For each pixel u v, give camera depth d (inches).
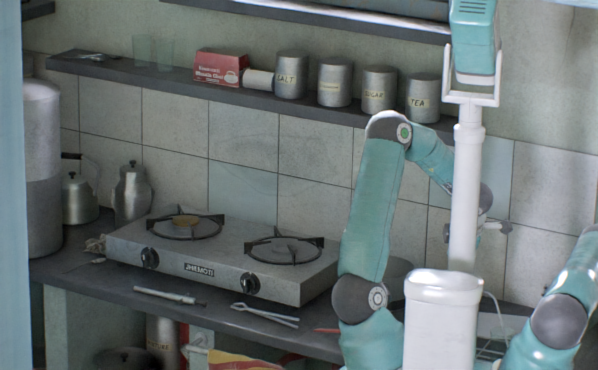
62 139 178.97
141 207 169.81
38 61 177.66
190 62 167.31
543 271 152.28
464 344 110.98
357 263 121.55
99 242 164.21
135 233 161.40
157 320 169.76
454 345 110.97
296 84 156.75
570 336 117.66
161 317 169.47
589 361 142.98
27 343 72.54
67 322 161.95
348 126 153.49
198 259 155.47
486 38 111.91
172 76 164.33
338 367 159.50
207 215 163.40
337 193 161.98
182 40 167.07
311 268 153.60
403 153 124.37
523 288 153.91
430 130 127.39
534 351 118.51
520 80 148.41
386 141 123.82
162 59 169.08
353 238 122.01
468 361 111.59
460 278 111.48
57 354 163.70
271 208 166.72
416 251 159.04
